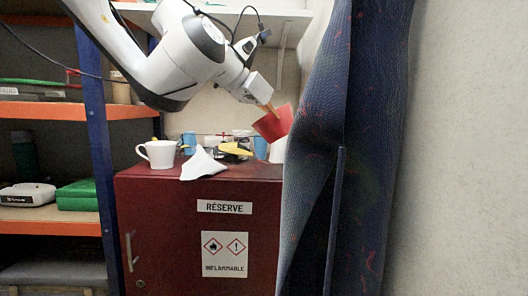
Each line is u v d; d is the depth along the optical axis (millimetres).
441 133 201
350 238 256
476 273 164
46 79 967
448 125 193
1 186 801
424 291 215
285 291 311
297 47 942
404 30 218
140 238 672
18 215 690
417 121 232
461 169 179
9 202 731
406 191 246
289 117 604
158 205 650
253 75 461
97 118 596
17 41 934
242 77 471
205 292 714
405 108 240
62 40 934
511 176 144
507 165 146
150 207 651
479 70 167
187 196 644
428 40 220
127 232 623
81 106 590
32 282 745
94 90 581
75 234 670
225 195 644
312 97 191
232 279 704
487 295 156
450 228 188
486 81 162
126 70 355
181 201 647
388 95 222
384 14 217
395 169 240
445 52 199
